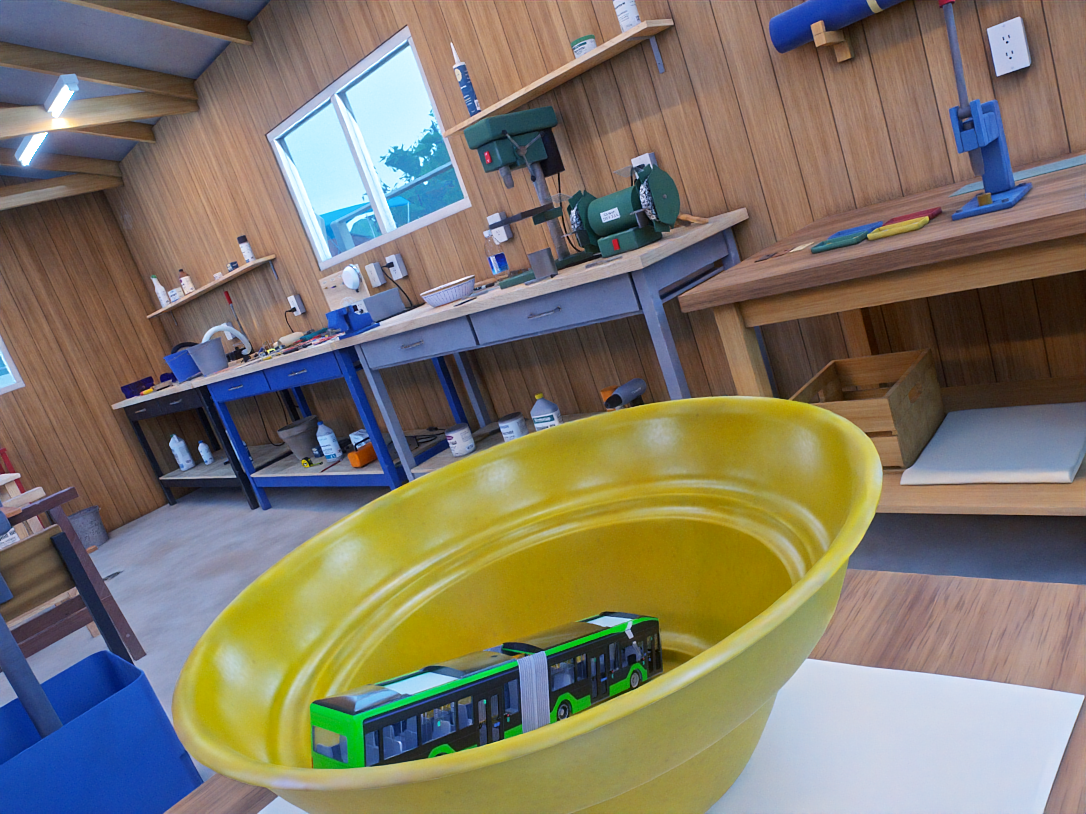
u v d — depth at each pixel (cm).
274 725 33.9
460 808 22.3
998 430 185.6
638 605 45.6
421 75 326.4
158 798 158.8
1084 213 122.0
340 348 328.9
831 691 36.8
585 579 47.1
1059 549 169.6
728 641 21.3
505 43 289.6
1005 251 137.8
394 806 22.6
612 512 47.5
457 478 49.8
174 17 364.3
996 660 35.1
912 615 40.4
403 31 322.5
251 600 39.1
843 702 35.8
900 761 31.4
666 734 22.3
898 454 181.4
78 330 574.8
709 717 22.9
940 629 38.5
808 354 258.5
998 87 194.0
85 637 349.7
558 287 232.8
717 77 241.4
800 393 203.6
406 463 341.1
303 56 370.4
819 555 33.0
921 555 186.4
